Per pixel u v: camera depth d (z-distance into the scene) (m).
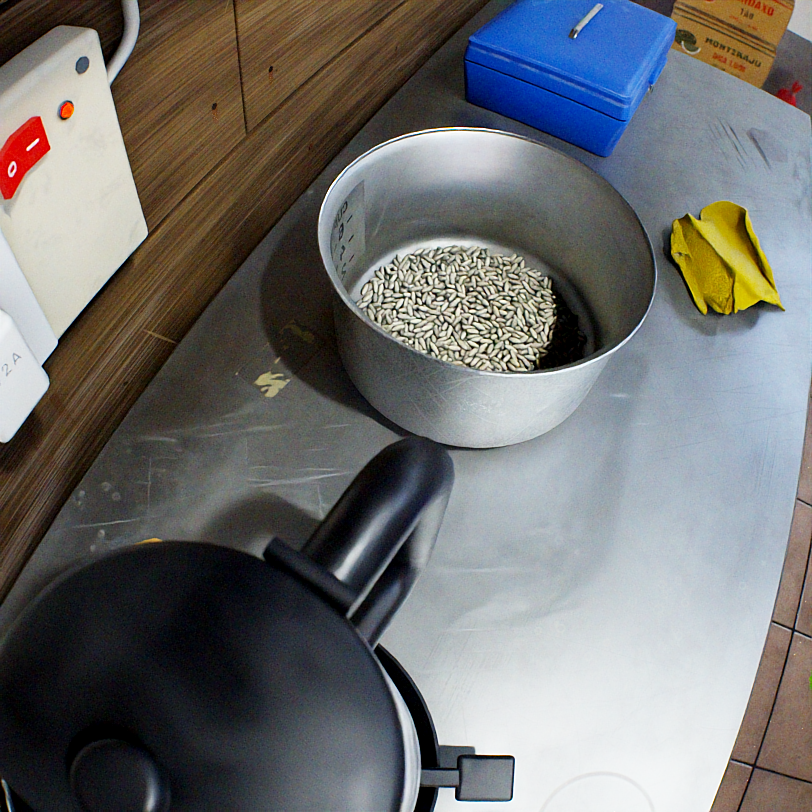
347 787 0.145
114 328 0.397
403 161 0.441
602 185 0.425
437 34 0.680
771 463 0.449
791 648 1.151
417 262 0.508
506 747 0.348
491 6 0.762
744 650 0.379
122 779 0.123
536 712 0.359
